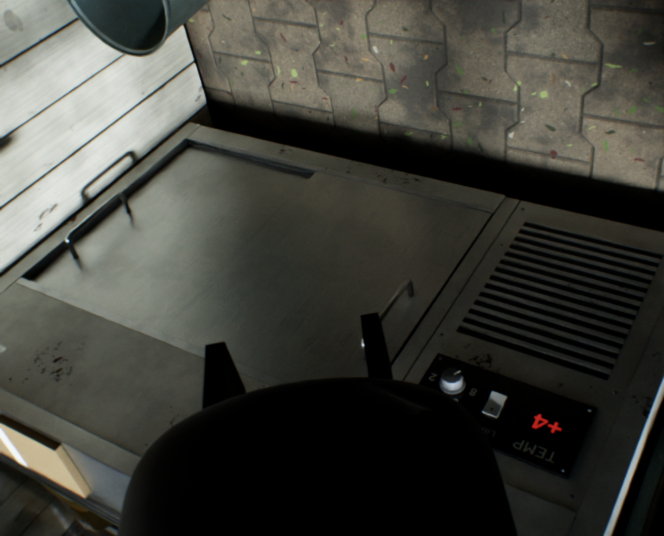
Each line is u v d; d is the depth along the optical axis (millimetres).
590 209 1479
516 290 1284
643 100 1320
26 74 1448
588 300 1245
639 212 1453
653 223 1426
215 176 1684
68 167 1580
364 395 143
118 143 1675
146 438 1170
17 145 1471
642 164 1397
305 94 1723
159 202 1643
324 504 128
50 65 1486
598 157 1434
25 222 1527
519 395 1126
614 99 1345
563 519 983
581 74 1348
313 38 1609
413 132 1628
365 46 1553
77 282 1488
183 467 141
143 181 1707
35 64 1458
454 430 145
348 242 1437
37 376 1297
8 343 1366
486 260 1351
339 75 1638
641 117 1341
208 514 119
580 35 1305
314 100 1720
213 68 1827
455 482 136
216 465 138
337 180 1585
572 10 1285
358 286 1347
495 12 1358
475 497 136
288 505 121
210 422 146
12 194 1488
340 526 125
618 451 1042
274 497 122
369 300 1318
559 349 1185
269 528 117
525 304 1261
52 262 1544
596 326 1207
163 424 1184
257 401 146
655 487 1106
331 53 1610
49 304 1426
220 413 147
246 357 1263
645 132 1355
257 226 1535
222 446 140
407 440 138
